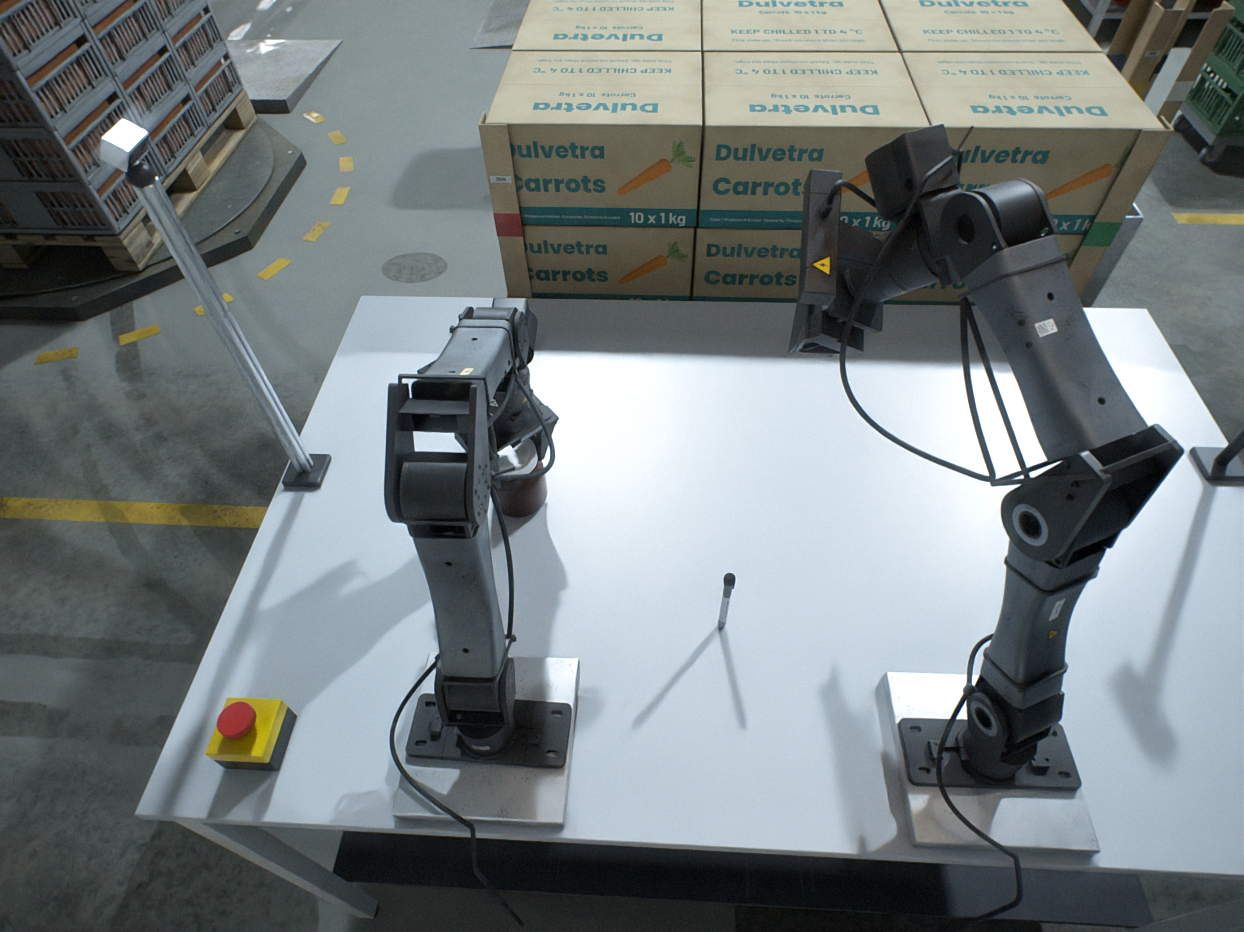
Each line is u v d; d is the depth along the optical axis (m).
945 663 0.951
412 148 3.525
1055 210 1.335
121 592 2.025
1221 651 0.953
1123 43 2.008
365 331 1.389
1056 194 1.311
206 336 2.693
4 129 2.408
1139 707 0.910
